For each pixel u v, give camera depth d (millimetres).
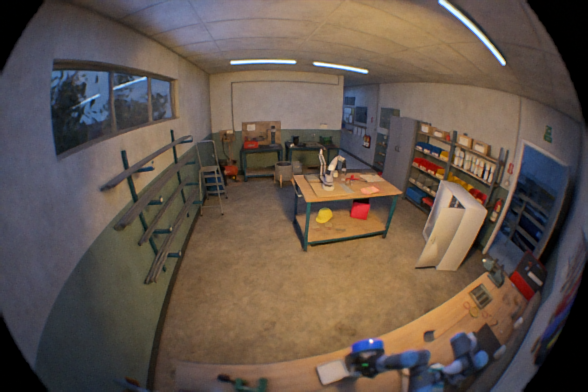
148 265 1438
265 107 4542
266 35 1806
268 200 3875
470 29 568
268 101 4486
